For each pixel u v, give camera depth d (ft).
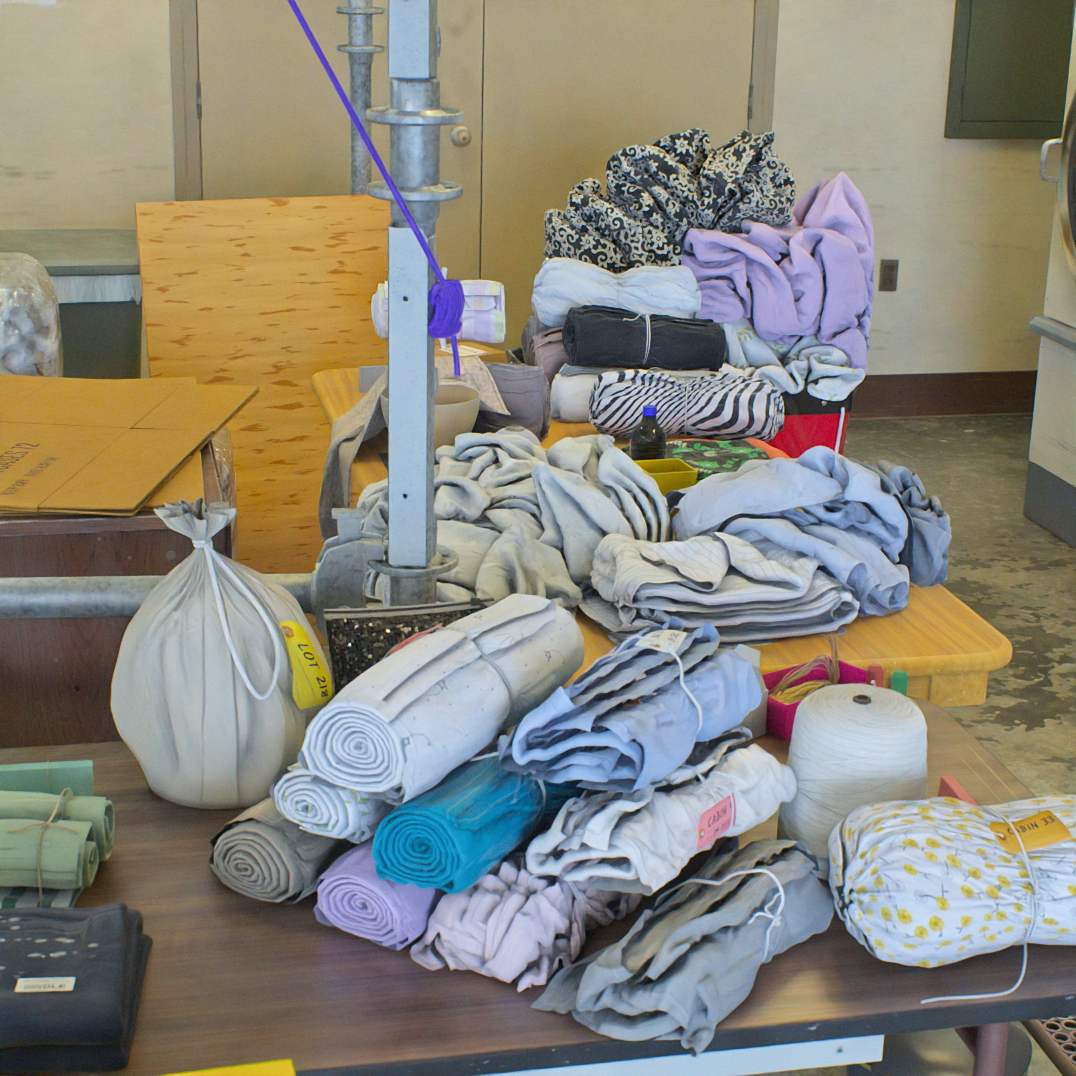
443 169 21.188
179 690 7.116
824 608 8.875
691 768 6.491
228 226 15.105
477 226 21.459
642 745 6.637
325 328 15.474
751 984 6.118
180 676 7.108
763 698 8.016
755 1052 6.035
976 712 14.683
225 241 15.104
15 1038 5.564
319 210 15.383
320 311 15.447
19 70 19.994
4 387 11.401
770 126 21.795
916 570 9.665
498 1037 5.867
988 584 17.521
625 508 9.653
